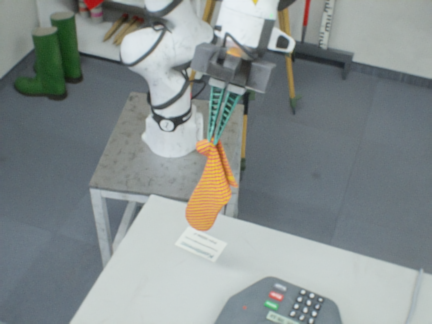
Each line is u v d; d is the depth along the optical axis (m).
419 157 2.664
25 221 2.334
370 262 1.297
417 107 2.937
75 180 2.508
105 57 3.150
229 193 1.075
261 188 2.500
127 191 1.663
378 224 2.365
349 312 1.202
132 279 1.250
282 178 2.546
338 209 2.421
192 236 1.340
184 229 1.355
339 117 2.862
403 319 1.191
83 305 1.200
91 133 2.734
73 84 3.010
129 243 1.321
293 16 3.082
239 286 1.244
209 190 1.075
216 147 1.061
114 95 2.949
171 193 1.653
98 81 3.033
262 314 1.160
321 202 2.448
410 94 3.015
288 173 2.570
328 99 2.966
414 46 2.946
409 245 2.289
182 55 1.555
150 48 1.510
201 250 1.312
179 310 1.198
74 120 2.800
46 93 2.894
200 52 0.960
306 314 1.162
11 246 2.240
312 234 2.321
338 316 1.160
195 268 1.276
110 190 1.672
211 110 1.004
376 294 1.235
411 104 2.954
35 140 2.689
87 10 3.326
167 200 1.420
